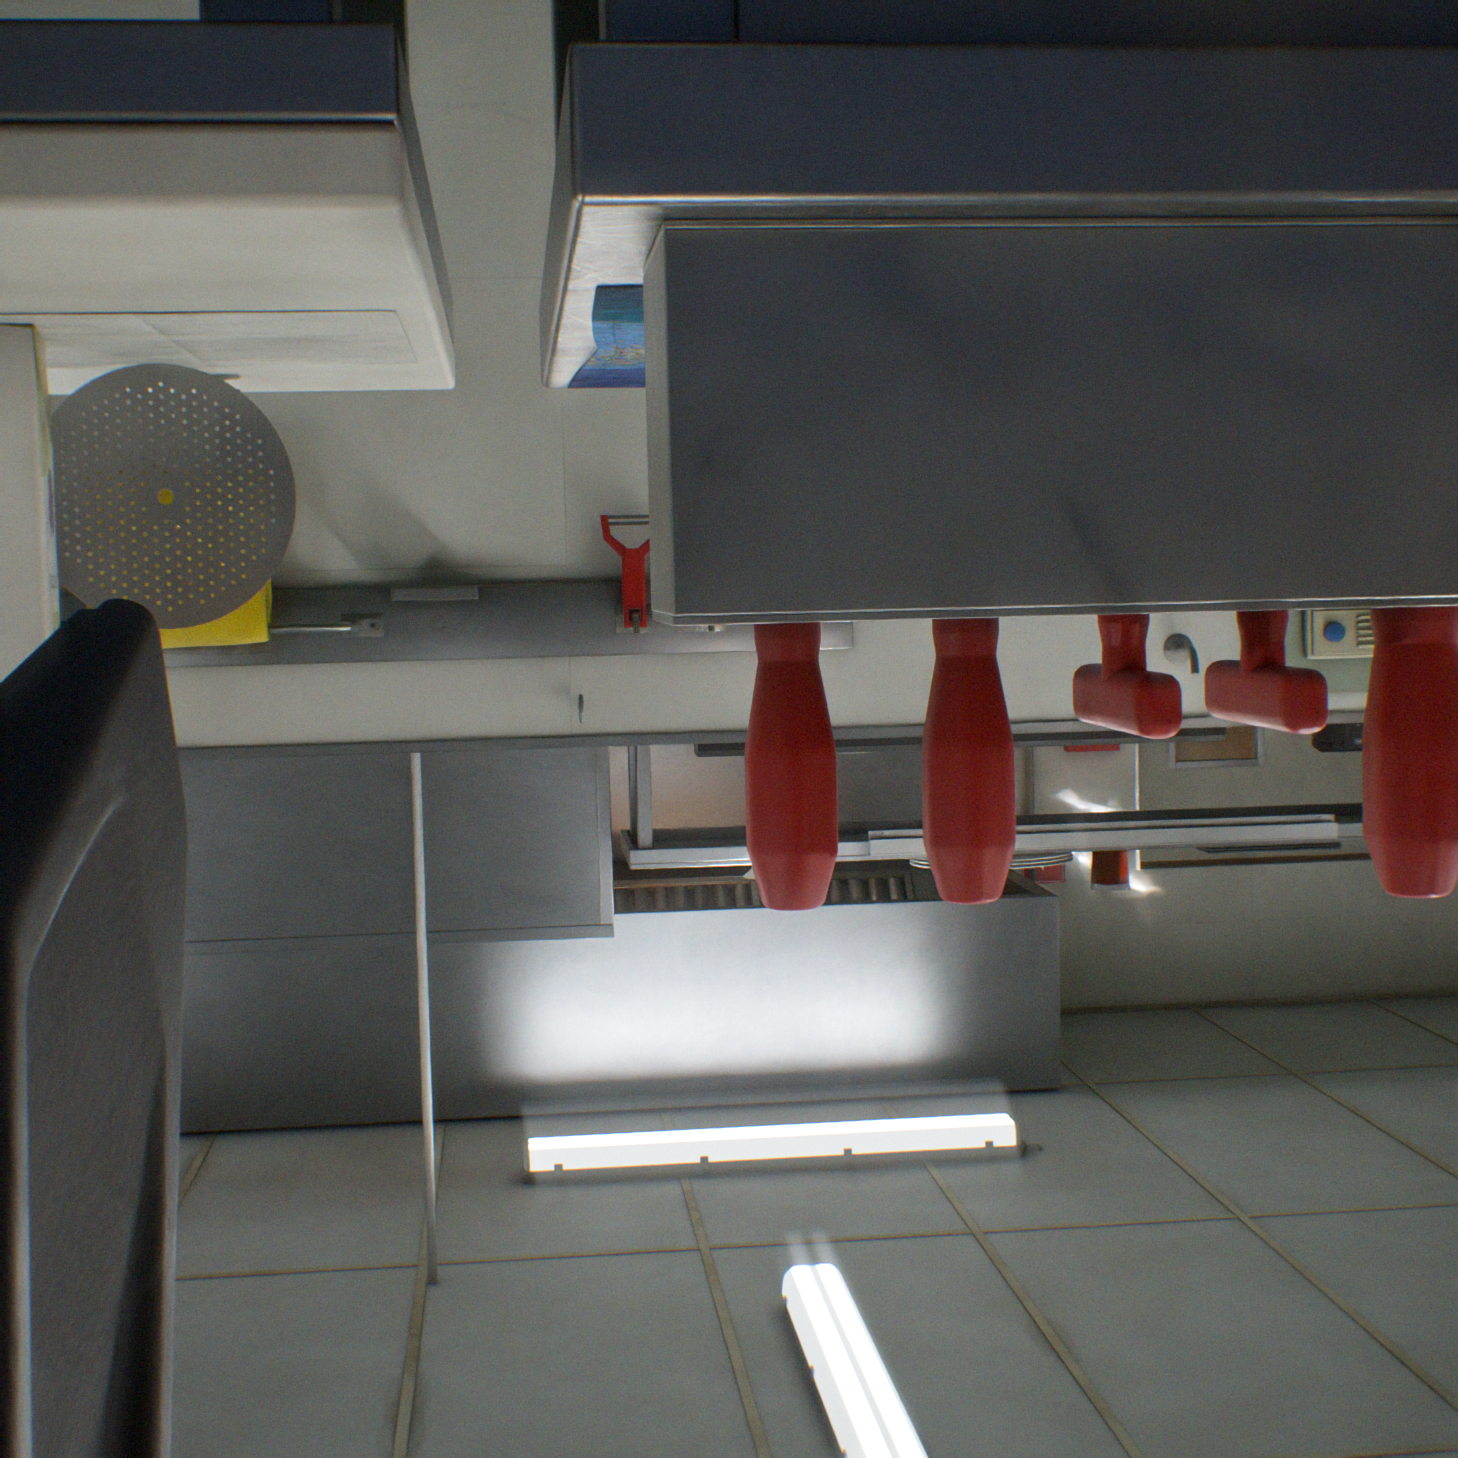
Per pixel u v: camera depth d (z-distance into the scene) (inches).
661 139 24.04
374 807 170.46
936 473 25.61
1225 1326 158.26
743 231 25.18
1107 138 24.60
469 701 86.80
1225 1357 152.11
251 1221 189.86
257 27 23.47
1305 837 169.37
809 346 25.35
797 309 25.31
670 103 24.02
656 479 27.47
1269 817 169.61
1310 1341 154.83
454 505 86.25
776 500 25.42
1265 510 26.10
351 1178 202.76
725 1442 139.30
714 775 262.82
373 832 170.58
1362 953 273.66
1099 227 25.67
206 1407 147.26
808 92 24.19
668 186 24.08
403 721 86.55
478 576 86.53
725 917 224.23
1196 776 272.01
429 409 85.91
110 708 3.12
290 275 28.96
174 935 3.48
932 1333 158.22
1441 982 275.09
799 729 26.99
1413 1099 222.98
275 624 83.32
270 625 83.26
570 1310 164.98
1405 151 25.01
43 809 2.75
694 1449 138.30
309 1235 185.41
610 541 85.77
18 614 33.43
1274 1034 254.94
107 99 23.34
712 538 25.36
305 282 29.67
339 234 25.62
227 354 38.43
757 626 27.27
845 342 25.40
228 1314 165.87
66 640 3.29
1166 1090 229.19
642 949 223.45
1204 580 26.06
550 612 86.40
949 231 25.45
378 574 86.08
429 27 84.99
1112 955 269.97
